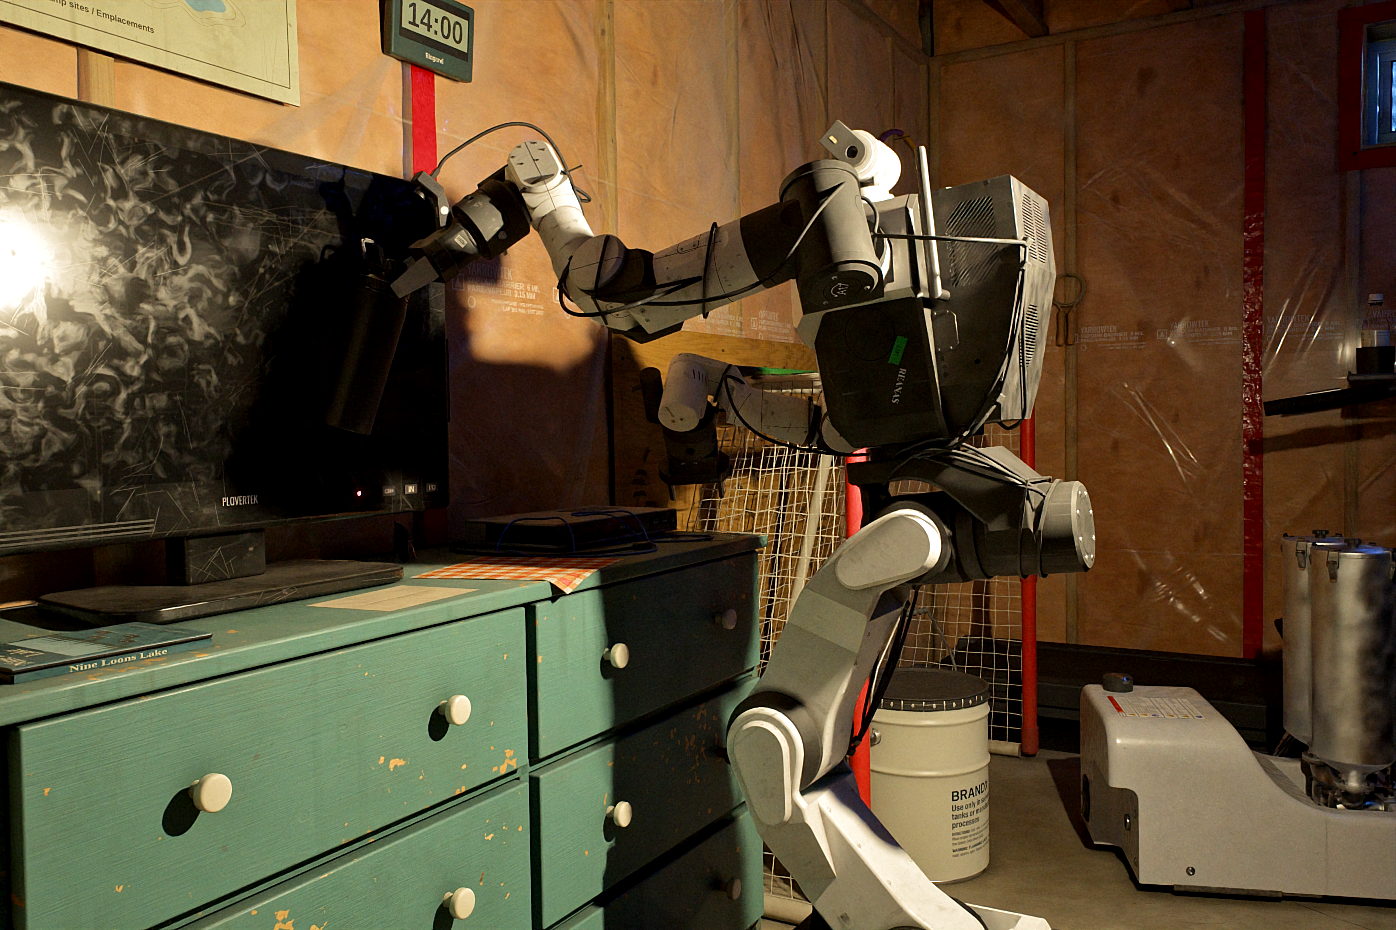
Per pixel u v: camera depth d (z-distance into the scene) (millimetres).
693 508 2891
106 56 1554
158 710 1064
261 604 1379
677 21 2853
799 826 1532
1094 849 2685
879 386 1434
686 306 1374
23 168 1223
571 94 2472
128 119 1326
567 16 2453
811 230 1292
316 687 1224
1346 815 2359
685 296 1363
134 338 1332
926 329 1389
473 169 2206
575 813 1630
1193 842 2402
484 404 2214
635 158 2698
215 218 1425
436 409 1766
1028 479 1387
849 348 1440
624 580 1764
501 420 2258
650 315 1384
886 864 1551
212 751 1114
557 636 1591
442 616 1388
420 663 1359
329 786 1240
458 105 2174
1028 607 3359
